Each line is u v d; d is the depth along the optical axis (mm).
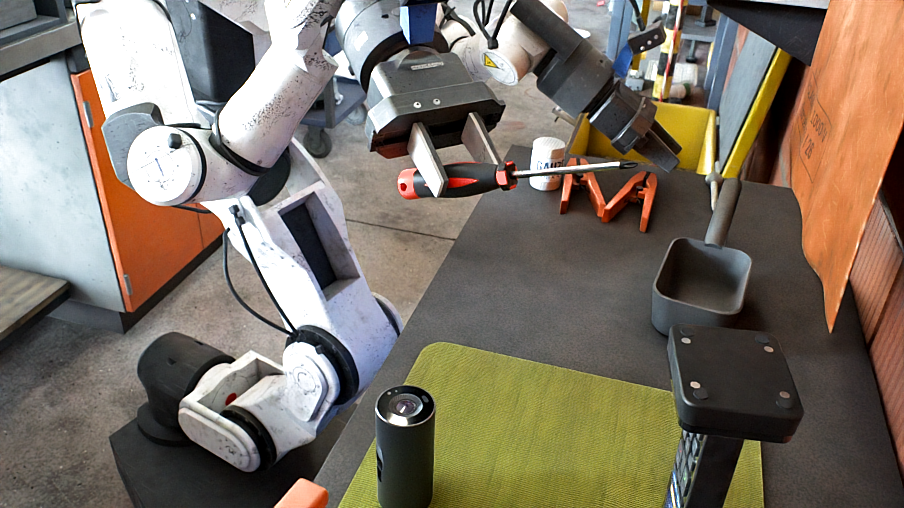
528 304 798
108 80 765
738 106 1612
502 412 655
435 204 2859
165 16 799
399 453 524
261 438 1405
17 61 1530
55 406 1893
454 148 3296
